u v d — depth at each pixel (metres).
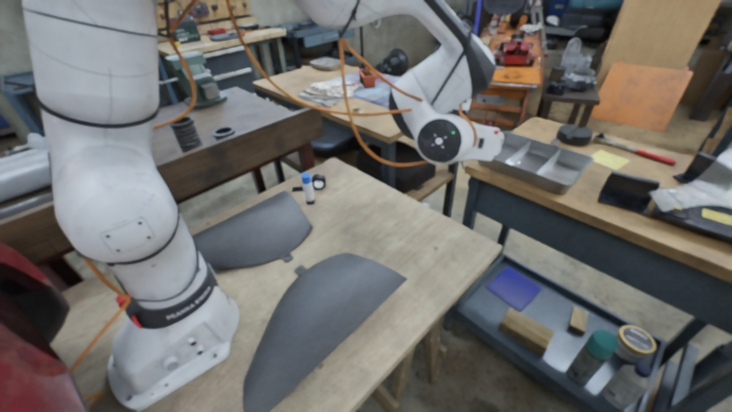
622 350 1.095
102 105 0.334
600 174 0.827
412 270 0.697
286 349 0.526
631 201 0.727
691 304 0.664
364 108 1.221
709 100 2.711
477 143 0.611
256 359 0.527
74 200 0.319
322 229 0.819
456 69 0.494
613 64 2.932
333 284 0.628
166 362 0.503
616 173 0.715
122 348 0.509
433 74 0.510
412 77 0.530
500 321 1.251
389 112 0.521
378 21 3.824
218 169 0.880
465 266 0.698
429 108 0.507
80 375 0.554
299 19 3.169
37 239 0.667
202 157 0.835
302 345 0.531
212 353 0.564
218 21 2.687
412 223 0.818
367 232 0.801
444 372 1.253
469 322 1.244
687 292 0.660
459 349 1.322
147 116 0.401
